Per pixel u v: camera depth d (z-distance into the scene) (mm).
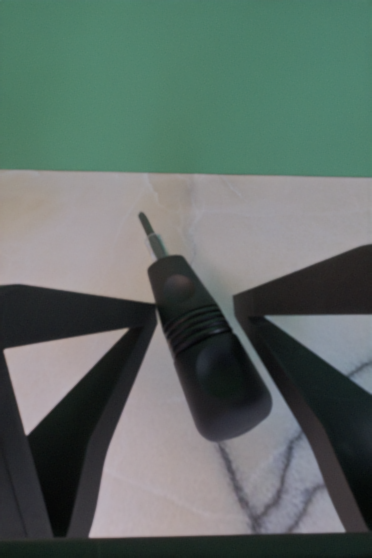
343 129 186
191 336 80
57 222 225
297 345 66
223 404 65
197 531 90
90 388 60
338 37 147
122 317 67
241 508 92
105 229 210
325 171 215
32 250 203
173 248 185
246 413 63
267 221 192
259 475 98
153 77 188
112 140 240
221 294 154
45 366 138
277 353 64
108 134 236
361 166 205
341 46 150
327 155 204
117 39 174
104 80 198
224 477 99
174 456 105
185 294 97
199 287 97
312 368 57
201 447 106
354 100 170
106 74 194
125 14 162
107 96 207
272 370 65
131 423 115
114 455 108
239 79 176
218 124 204
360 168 206
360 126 182
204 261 173
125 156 252
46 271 186
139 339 79
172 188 238
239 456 102
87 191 253
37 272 186
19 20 178
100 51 182
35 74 207
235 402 64
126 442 110
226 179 236
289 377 55
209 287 158
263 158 219
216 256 175
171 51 172
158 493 98
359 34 144
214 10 150
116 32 171
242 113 193
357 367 118
